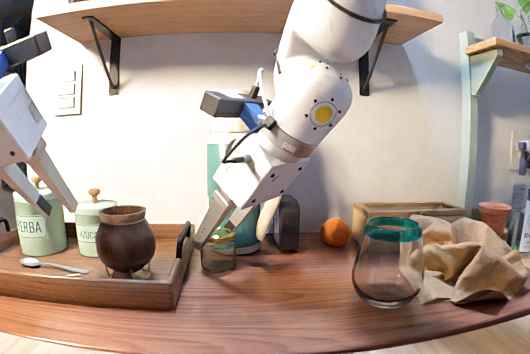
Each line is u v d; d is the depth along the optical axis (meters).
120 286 0.343
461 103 0.715
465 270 0.363
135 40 0.626
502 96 0.724
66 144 0.642
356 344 0.294
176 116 0.659
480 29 0.693
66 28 0.508
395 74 0.690
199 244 0.464
